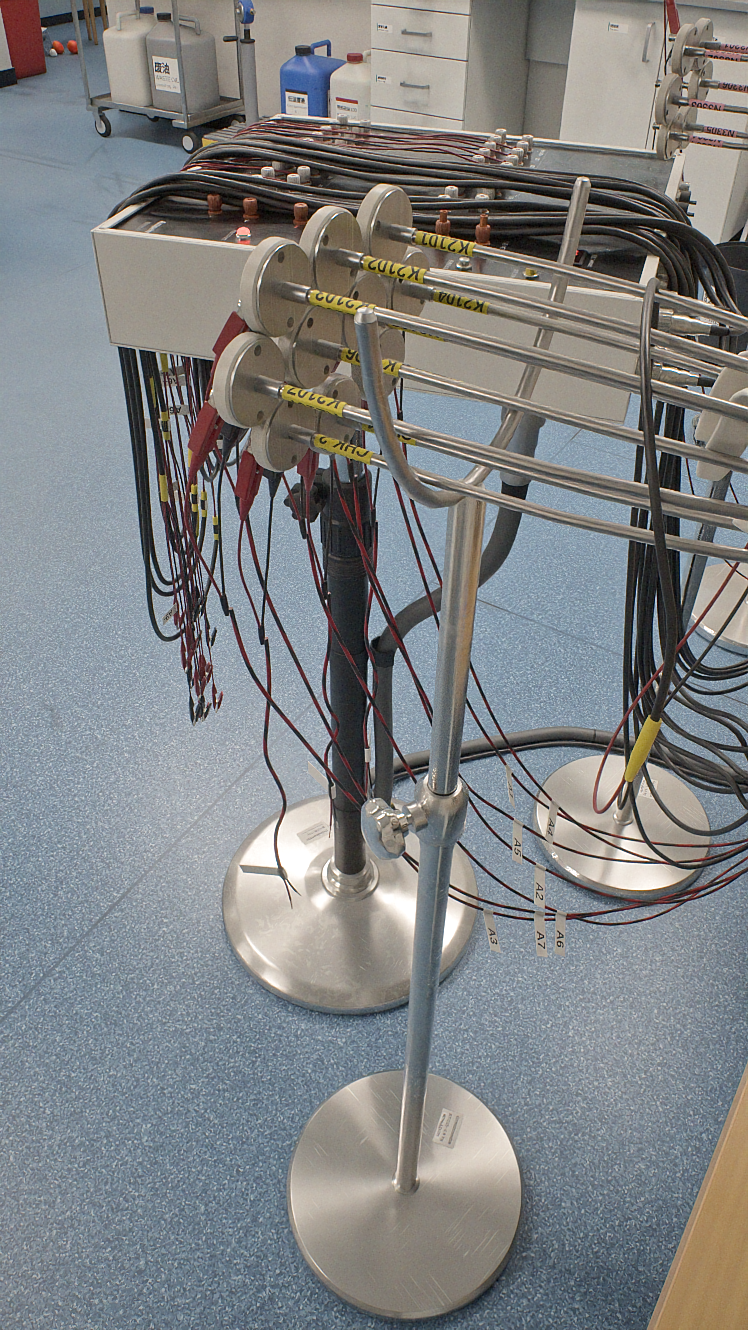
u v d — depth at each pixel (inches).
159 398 43.68
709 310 17.58
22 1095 50.82
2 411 105.77
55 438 101.52
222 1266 45.00
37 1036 53.26
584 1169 48.46
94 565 85.23
